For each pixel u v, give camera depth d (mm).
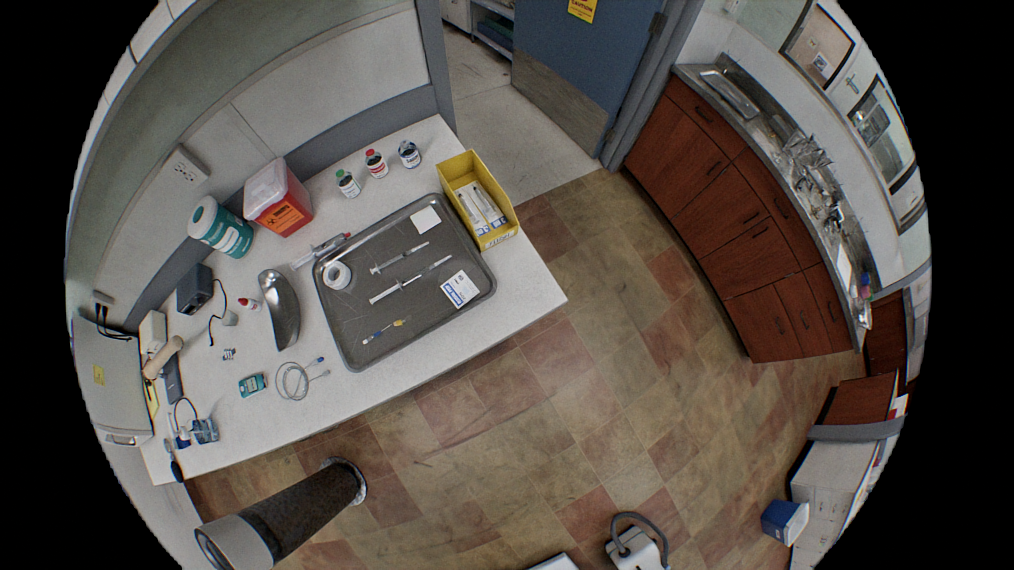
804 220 630
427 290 499
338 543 899
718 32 711
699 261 1375
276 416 403
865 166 374
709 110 857
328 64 388
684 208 1315
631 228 1562
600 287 1438
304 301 488
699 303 1407
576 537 976
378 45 414
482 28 2062
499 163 1703
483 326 480
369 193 572
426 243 520
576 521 1014
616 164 1607
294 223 513
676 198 1337
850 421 625
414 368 453
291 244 531
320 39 328
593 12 928
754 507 884
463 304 488
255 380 409
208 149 337
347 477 1016
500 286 504
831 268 551
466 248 525
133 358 336
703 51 834
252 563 239
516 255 525
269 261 516
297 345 457
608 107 1313
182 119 237
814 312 694
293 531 491
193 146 301
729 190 978
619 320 1379
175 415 352
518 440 1180
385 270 510
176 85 175
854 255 560
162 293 441
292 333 434
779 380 1207
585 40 1109
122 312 310
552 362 1310
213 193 424
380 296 483
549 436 1185
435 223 539
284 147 485
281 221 480
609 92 1234
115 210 178
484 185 571
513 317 486
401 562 894
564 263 1481
